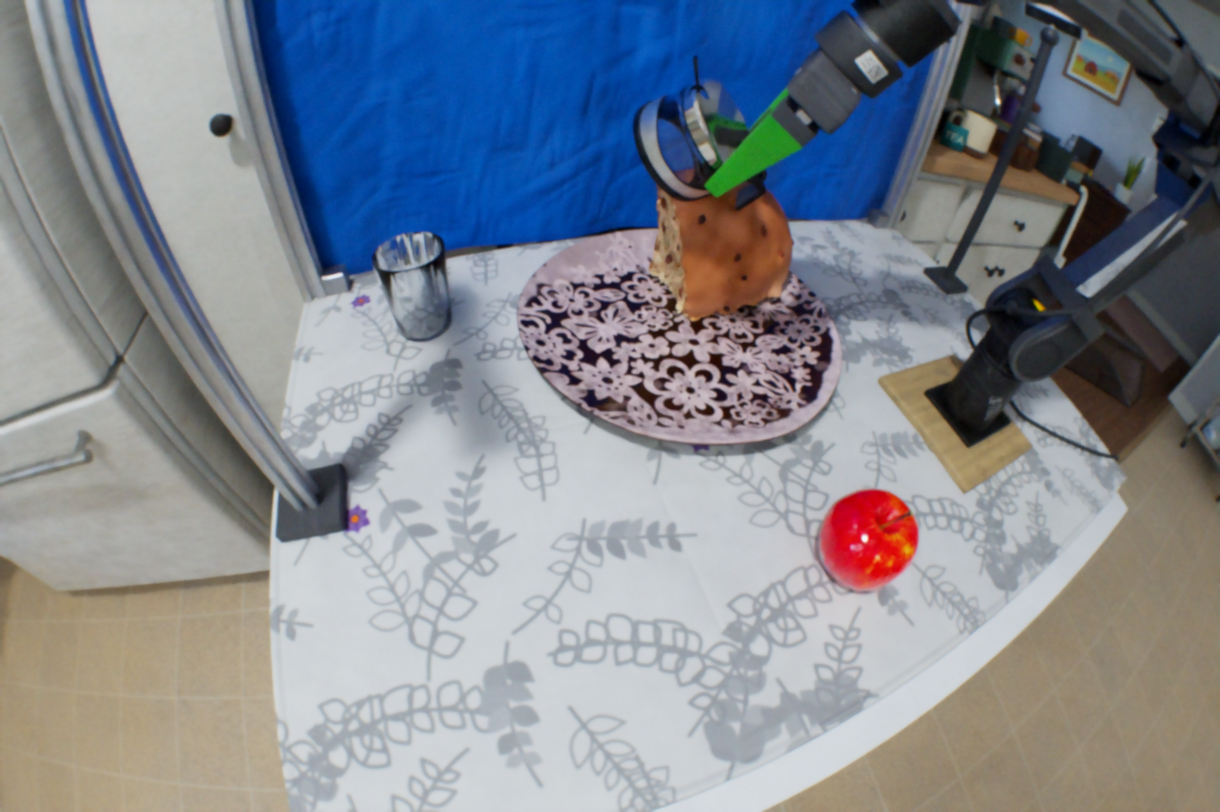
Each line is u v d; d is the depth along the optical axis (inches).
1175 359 81.55
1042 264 12.44
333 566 12.36
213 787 25.34
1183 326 82.37
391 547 12.95
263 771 27.77
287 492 12.11
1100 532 13.60
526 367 17.89
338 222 19.30
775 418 15.94
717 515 14.24
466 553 13.05
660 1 16.02
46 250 12.68
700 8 16.49
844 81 9.05
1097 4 4.64
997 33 30.33
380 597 11.94
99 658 29.54
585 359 17.80
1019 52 29.62
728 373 17.83
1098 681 31.98
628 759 9.66
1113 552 43.25
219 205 19.03
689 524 14.01
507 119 18.55
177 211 18.08
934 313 22.35
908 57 8.29
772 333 19.54
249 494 33.75
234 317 24.23
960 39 17.74
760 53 18.72
